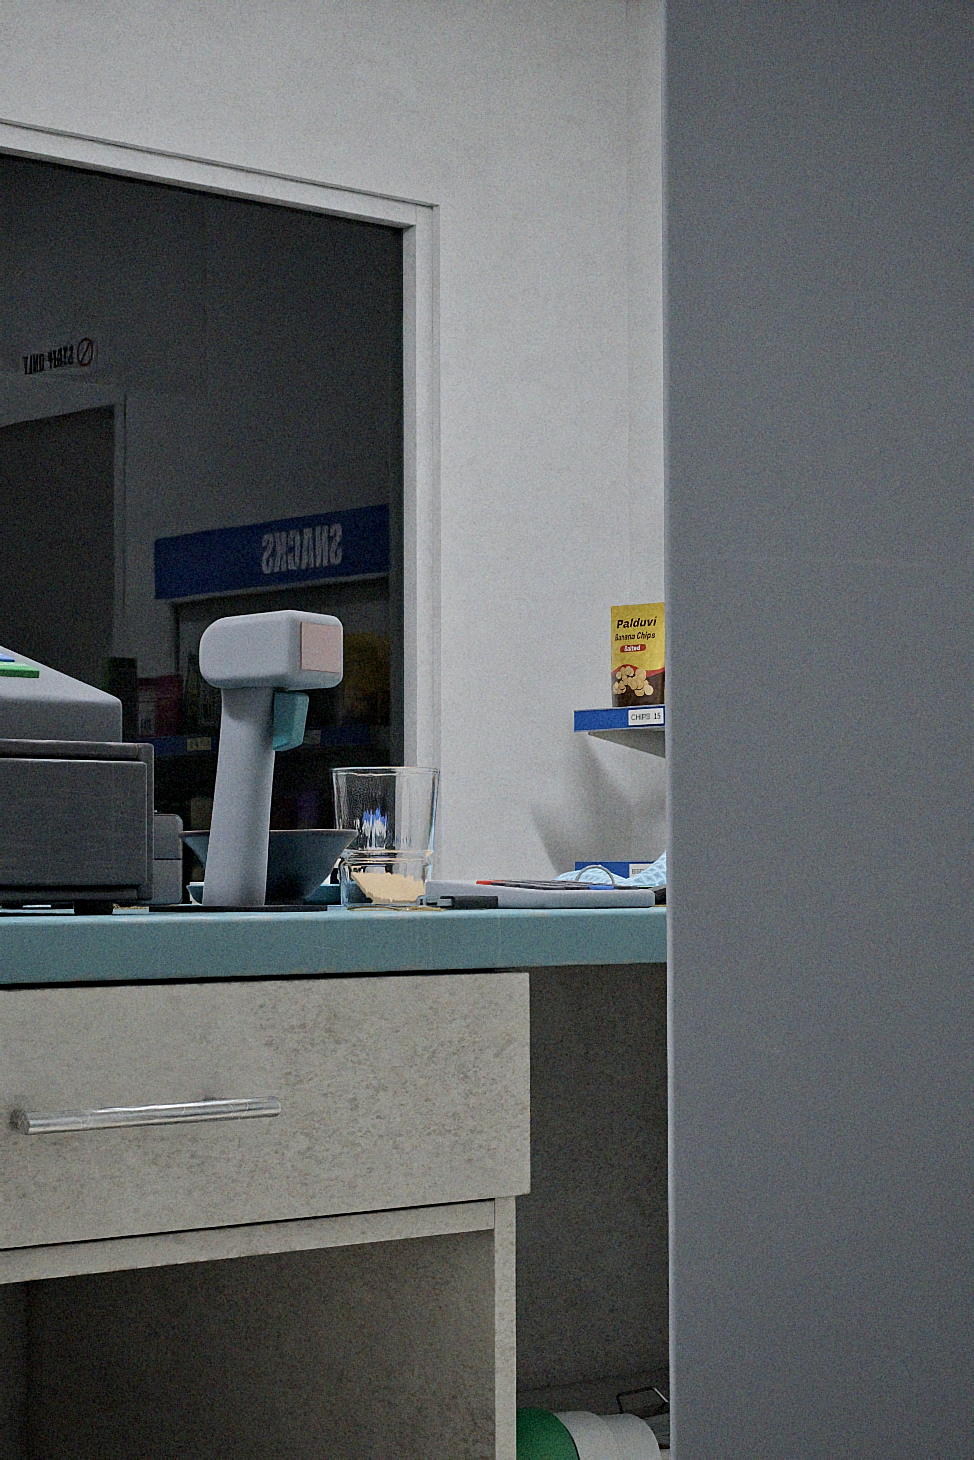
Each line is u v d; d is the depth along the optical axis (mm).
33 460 4810
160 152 4956
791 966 216
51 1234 1605
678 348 227
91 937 1628
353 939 1752
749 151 222
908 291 209
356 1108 1751
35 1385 2230
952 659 205
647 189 5633
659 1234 2698
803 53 218
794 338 218
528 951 1847
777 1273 216
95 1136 1627
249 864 1886
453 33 5389
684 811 225
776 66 220
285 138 5117
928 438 208
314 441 5207
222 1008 1688
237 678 1871
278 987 1716
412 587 5315
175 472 5001
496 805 5387
